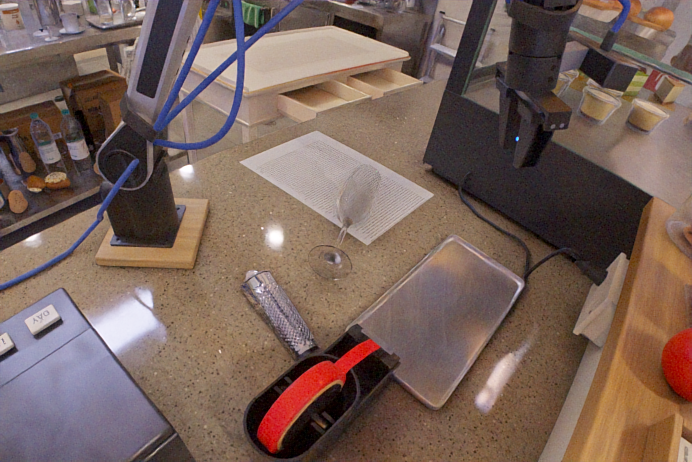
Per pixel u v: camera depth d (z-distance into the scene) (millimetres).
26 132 1666
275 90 1293
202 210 533
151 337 406
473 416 390
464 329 464
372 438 364
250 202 582
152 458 226
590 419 214
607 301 383
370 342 372
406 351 433
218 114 2692
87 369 244
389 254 541
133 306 429
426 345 442
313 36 1807
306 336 417
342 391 363
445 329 461
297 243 533
